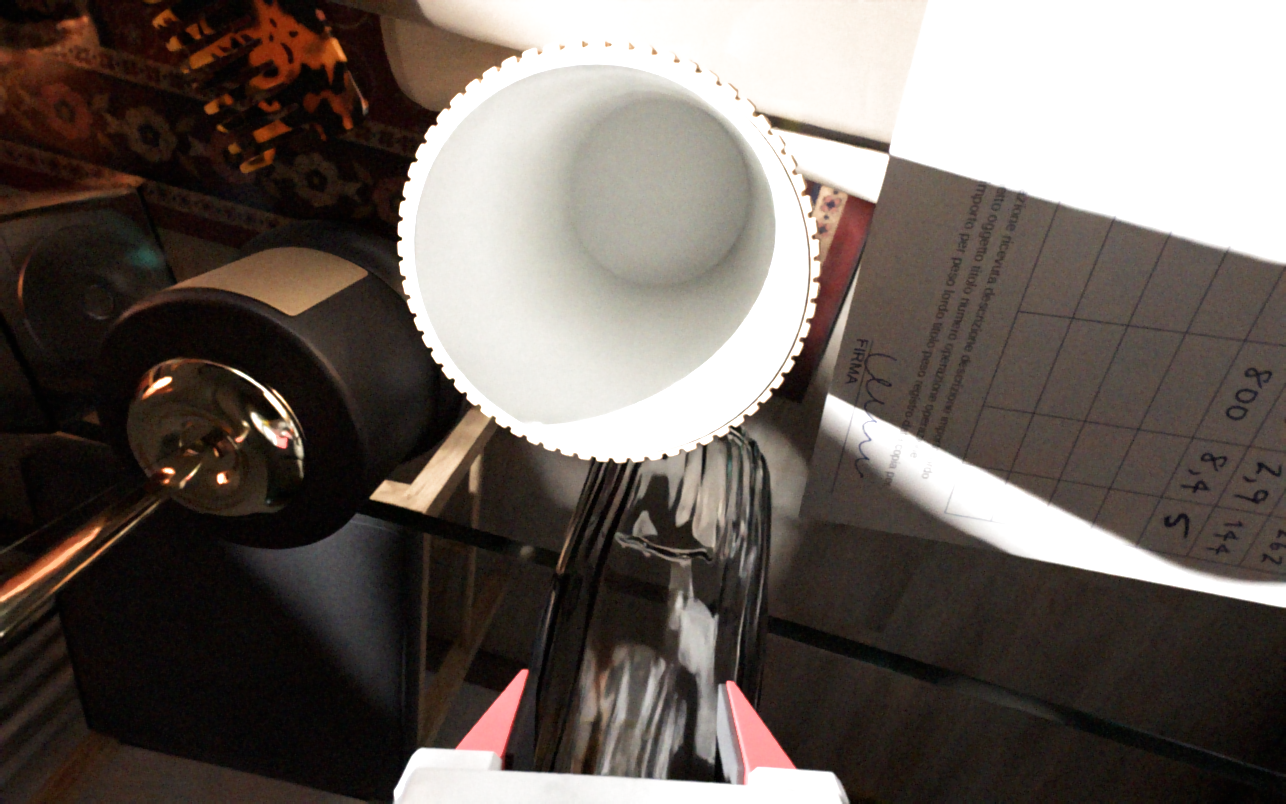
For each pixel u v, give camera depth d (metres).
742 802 0.108
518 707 0.155
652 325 0.250
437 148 0.163
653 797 0.108
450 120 0.160
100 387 0.246
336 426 0.237
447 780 0.110
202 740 0.924
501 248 0.220
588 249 0.278
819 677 1.353
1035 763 1.349
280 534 0.262
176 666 0.878
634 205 0.268
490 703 1.383
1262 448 0.272
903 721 1.363
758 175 0.211
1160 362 0.265
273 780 1.182
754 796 0.110
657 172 0.262
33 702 1.090
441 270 0.188
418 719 0.980
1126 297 0.257
